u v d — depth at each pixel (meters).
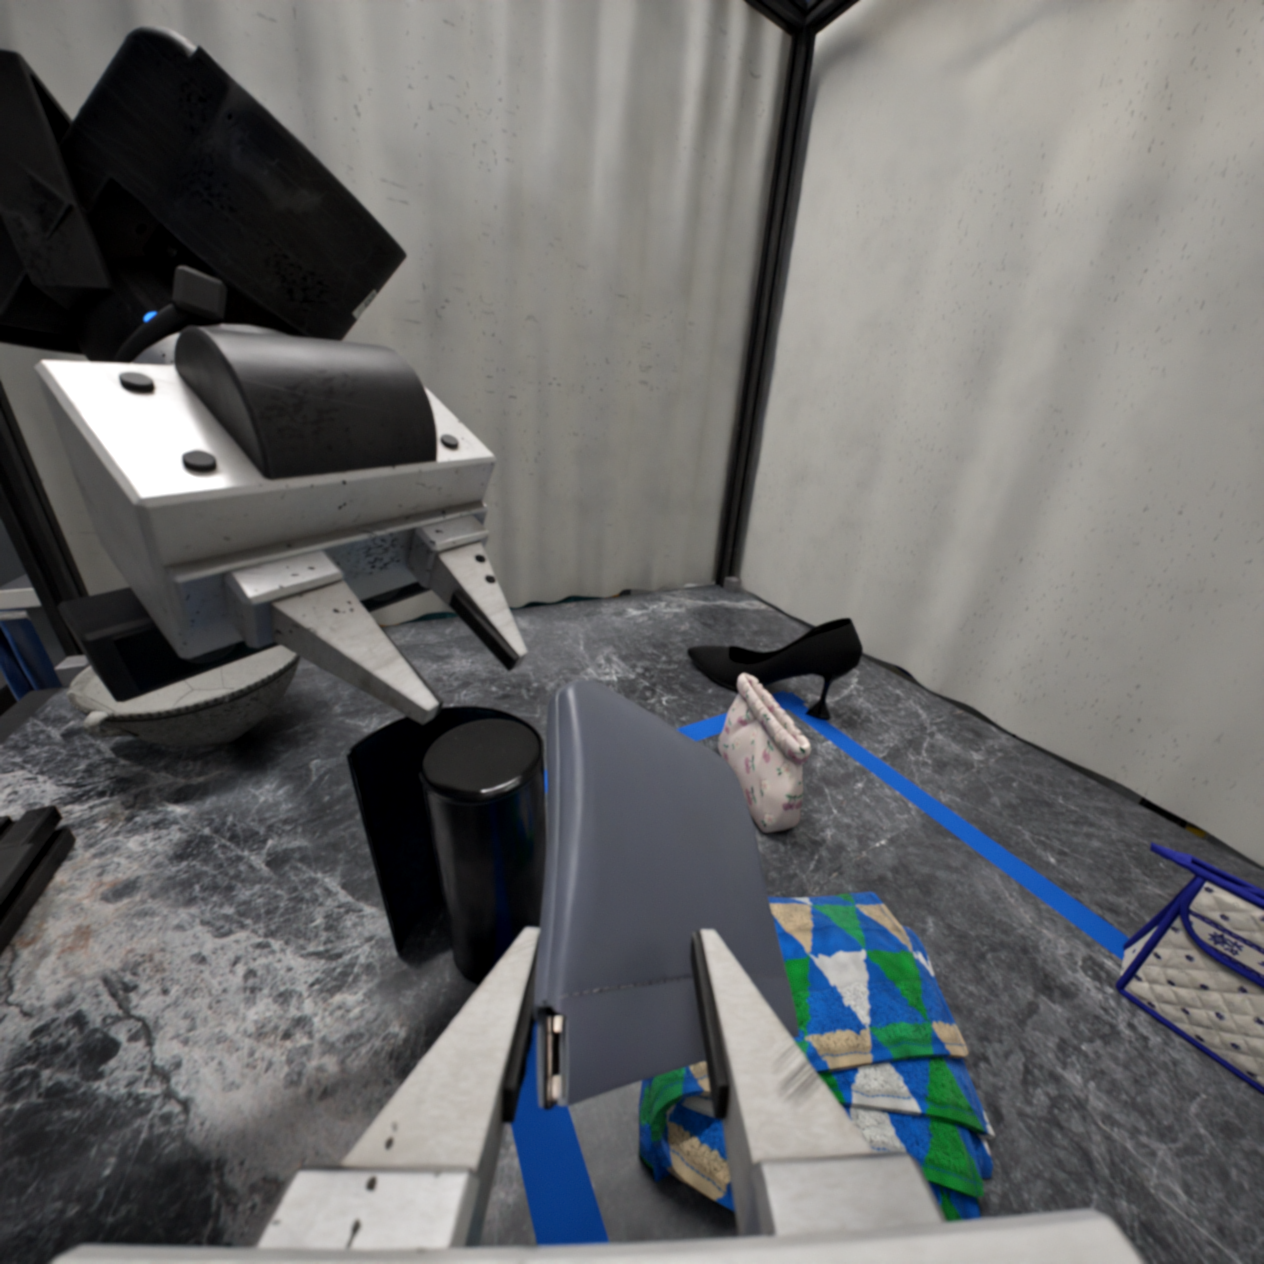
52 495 0.489
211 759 0.420
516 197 0.601
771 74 0.702
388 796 0.264
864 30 0.632
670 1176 0.207
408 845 0.285
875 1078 0.227
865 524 0.764
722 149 0.711
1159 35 0.394
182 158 0.122
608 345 0.738
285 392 0.103
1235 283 0.382
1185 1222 0.201
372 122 0.507
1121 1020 0.282
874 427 0.720
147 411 0.099
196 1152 0.197
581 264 0.686
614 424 0.788
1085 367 0.483
